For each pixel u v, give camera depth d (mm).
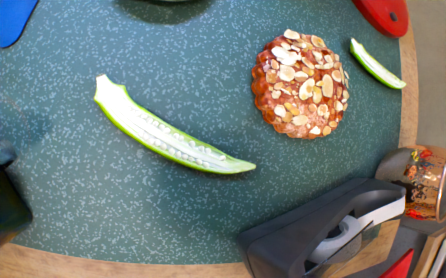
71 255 146
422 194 187
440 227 550
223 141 189
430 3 396
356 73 245
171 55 171
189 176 181
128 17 156
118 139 160
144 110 155
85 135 151
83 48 146
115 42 154
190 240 183
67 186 147
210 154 177
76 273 147
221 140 189
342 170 241
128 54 159
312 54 199
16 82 127
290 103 191
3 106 124
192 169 181
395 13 260
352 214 207
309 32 218
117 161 161
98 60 151
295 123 191
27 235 132
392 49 281
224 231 193
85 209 152
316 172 227
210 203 188
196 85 179
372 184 214
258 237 179
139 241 168
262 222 207
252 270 179
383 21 248
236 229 198
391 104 277
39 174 138
